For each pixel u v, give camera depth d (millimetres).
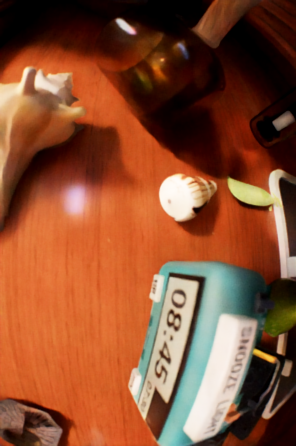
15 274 89
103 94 126
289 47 217
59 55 117
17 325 84
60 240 101
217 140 163
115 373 99
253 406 83
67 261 101
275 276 167
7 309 84
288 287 123
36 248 96
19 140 70
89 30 135
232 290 63
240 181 165
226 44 276
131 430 92
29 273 92
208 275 67
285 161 222
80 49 126
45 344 88
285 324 110
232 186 150
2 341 79
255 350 115
